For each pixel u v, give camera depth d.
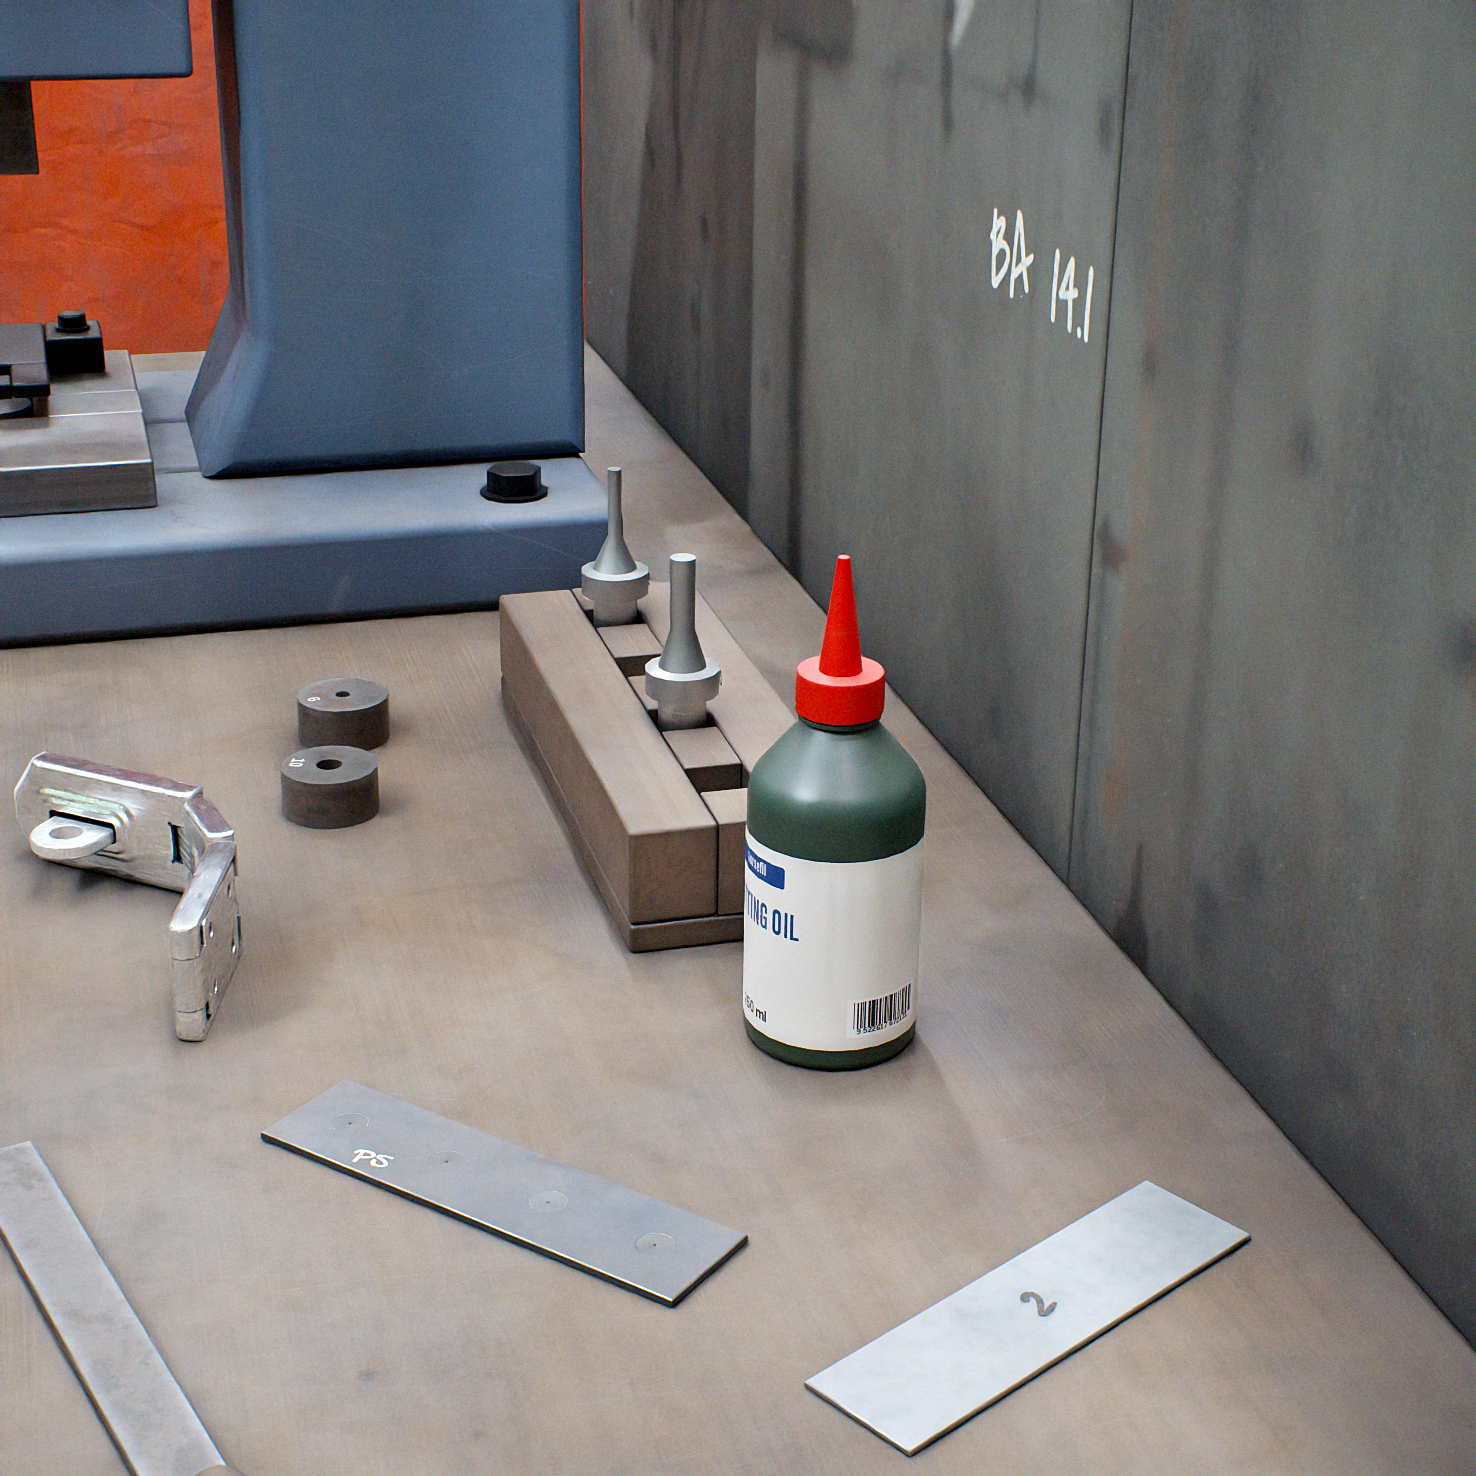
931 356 1.101
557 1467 0.666
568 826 1.025
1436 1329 0.727
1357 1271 0.753
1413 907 0.742
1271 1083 0.840
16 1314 0.725
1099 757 0.960
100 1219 0.769
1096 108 0.908
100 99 2.474
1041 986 0.912
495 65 1.243
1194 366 0.850
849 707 0.818
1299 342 0.777
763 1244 0.761
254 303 1.264
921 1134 0.819
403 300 1.275
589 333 1.788
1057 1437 0.680
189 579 1.213
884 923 0.836
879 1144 0.813
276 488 1.279
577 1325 0.723
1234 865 0.855
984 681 1.074
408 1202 0.779
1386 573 0.739
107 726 1.121
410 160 1.250
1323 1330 0.726
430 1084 0.844
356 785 1.024
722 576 1.316
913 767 0.838
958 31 1.034
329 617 1.240
